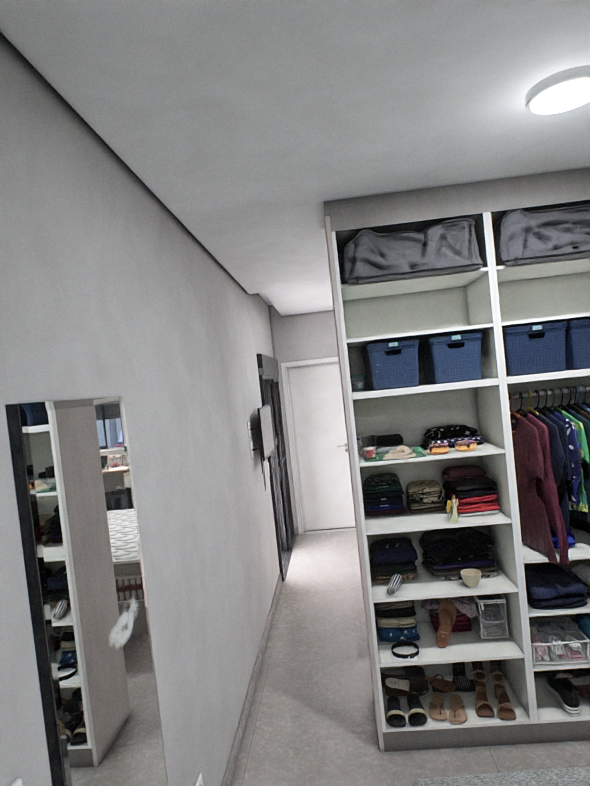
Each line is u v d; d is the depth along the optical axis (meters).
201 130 1.794
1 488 1.103
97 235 1.719
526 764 2.519
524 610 2.632
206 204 2.499
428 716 2.769
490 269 2.584
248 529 3.816
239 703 2.994
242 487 3.754
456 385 2.617
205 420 2.891
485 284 2.655
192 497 2.490
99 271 1.706
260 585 4.070
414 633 2.896
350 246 2.595
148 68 1.427
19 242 1.264
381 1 1.264
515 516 2.619
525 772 1.887
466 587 2.715
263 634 3.951
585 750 2.567
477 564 2.859
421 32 1.396
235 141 1.899
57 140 1.509
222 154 1.992
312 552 6.044
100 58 1.364
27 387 1.236
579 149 2.304
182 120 1.716
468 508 2.764
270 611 4.346
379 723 2.705
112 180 1.897
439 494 2.919
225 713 2.674
